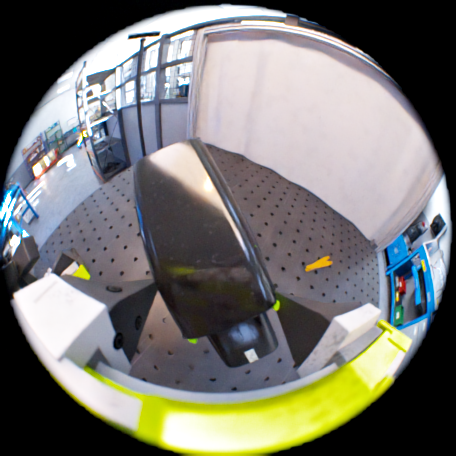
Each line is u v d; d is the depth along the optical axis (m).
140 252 0.311
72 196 1.256
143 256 0.307
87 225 0.319
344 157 0.381
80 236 0.291
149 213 0.077
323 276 0.338
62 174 1.597
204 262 0.072
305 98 0.311
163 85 0.581
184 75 0.508
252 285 0.071
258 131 0.527
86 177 1.538
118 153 1.603
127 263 0.287
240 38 0.172
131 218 0.364
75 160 1.976
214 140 0.702
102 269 0.261
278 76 0.290
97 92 0.478
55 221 0.956
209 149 0.680
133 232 0.339
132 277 0.271
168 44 0.258
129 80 0.552
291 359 0.203
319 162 0.478
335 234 0.449
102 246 0.295
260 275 0.073
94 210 0.357
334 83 0.190
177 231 0.075
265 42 0.162
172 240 0.074
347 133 0.308
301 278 0.329
